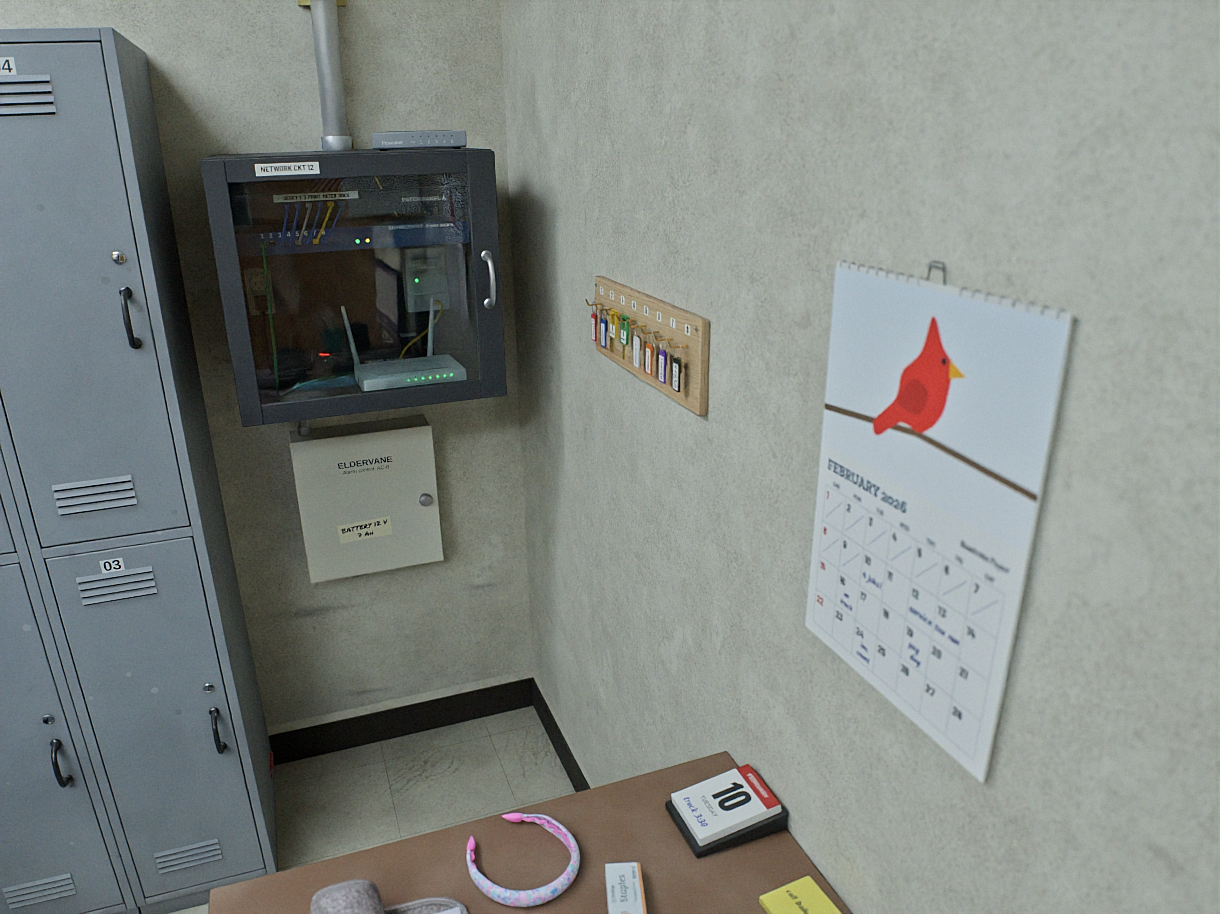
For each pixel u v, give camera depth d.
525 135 1.906
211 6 1.747
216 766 1.821
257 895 1.083
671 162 1.246
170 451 1.578
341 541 2.135
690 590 1.397
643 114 1.312
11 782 1.670
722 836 1.150
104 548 1.591
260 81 1.827
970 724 0.794
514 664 2.564
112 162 1.392
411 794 2.276
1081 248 0.626
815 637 1.056
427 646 2.437
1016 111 0.662
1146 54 0.554
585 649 2.022
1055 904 0.734
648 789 1.262
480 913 1.059
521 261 2.078
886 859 0.972
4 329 1.413
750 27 0.999
